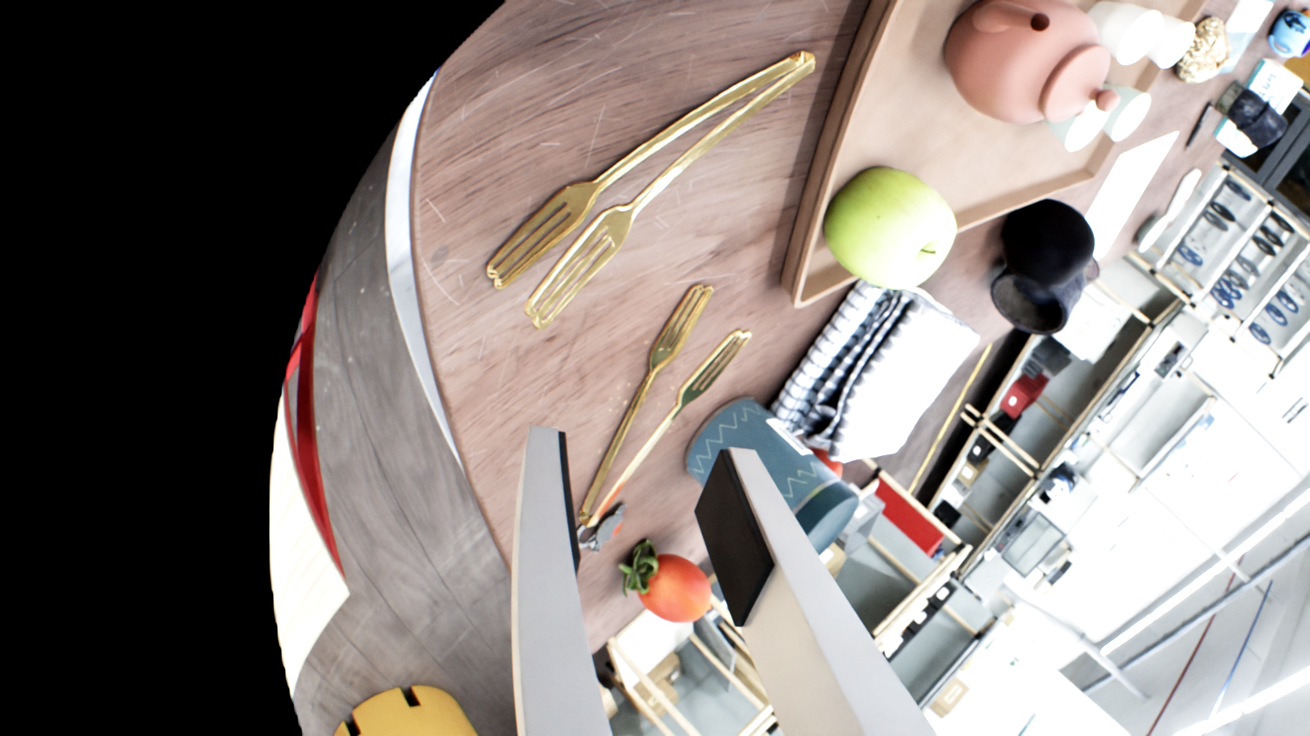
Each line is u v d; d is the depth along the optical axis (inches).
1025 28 9.59
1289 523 252.96
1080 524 224.38
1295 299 126.76
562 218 8.37
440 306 7.04
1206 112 33.07
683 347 14.57
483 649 61.95
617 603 21.02
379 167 14.01
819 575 4.70
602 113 7.25
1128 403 185.56
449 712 53.99
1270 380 153.85
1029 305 30.30
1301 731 132.06
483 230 6.88
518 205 7.22
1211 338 156.64
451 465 41.34
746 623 4.89
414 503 38.74
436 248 6.12
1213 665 217.88
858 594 140.08
